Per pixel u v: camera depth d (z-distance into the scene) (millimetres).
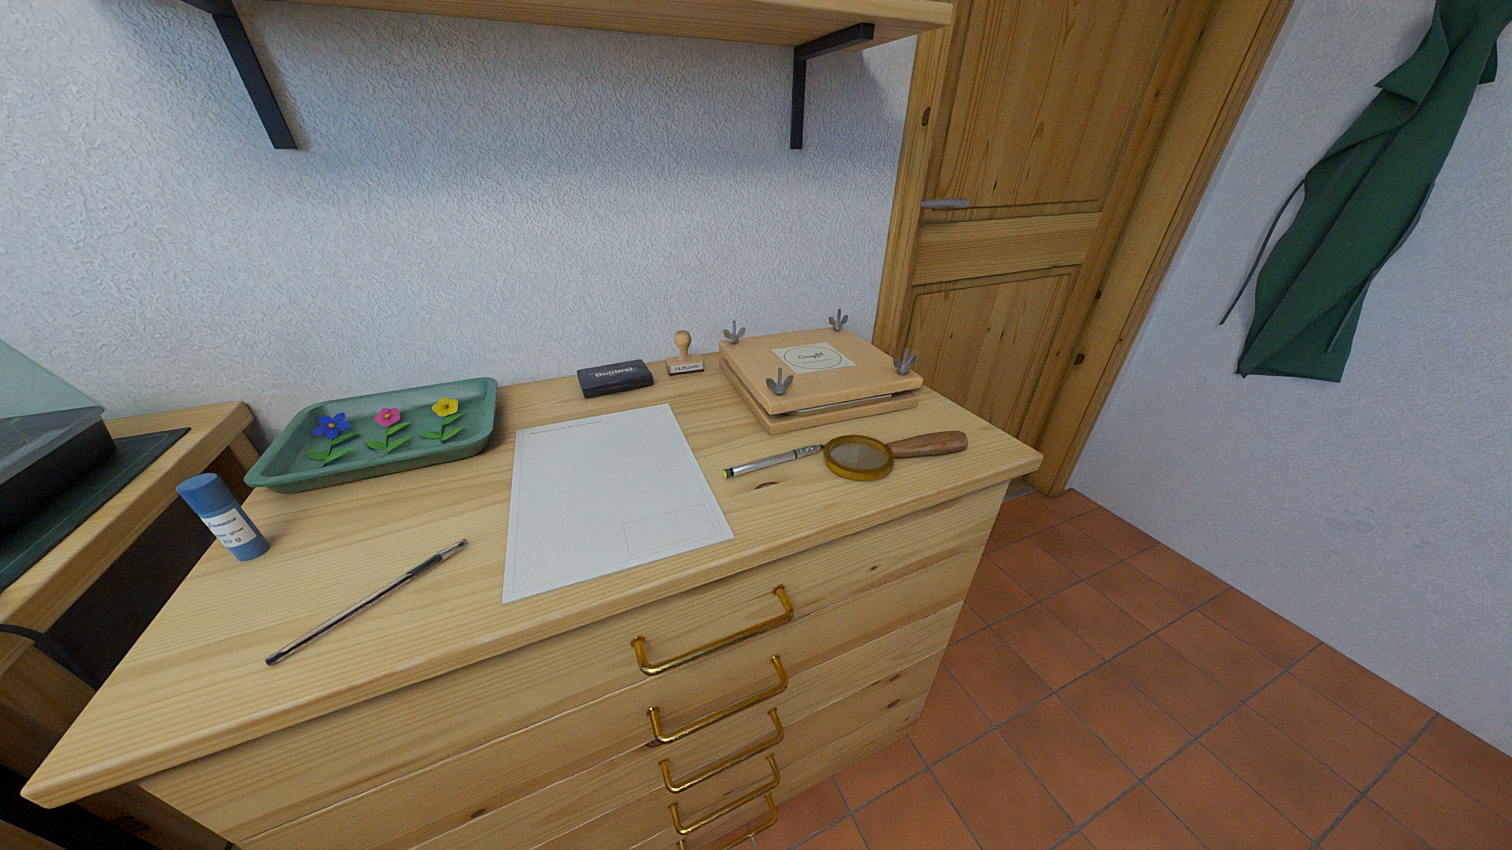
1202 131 1142
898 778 968
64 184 473
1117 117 1133
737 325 864
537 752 484
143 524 443
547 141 615
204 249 535
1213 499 1393
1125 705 1096
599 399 699
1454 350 963
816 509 486
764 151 732
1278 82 1106
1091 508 1696
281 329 599
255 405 627
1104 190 1249
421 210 597
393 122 547
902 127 805
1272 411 1235
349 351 640
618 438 602
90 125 461
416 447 576
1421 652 1087
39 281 497
